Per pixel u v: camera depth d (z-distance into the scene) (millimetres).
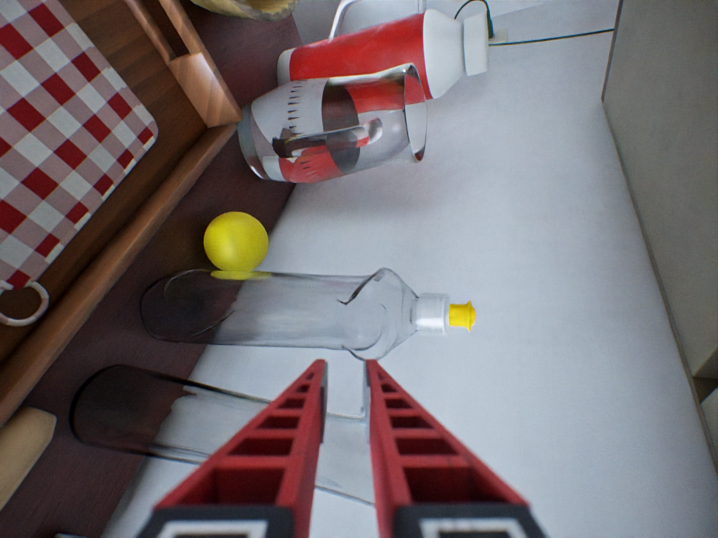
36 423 223
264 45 475
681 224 251
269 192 486
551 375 272
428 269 377
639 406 243
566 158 421
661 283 284
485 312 324
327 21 866
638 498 213
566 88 515
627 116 365
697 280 230
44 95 235
